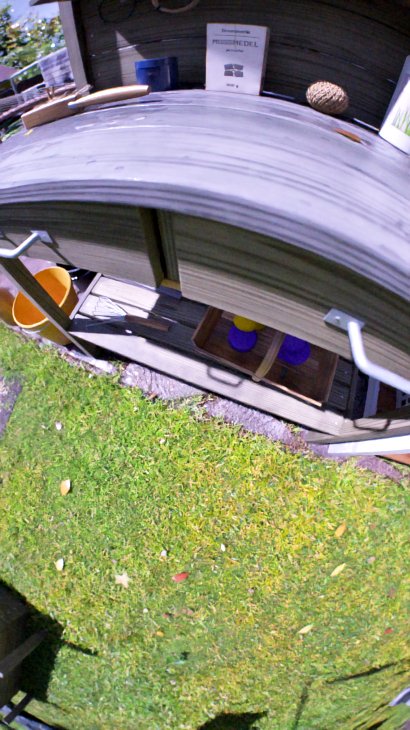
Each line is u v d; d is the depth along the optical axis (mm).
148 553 740
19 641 427
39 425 877
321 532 762
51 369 957
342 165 143
